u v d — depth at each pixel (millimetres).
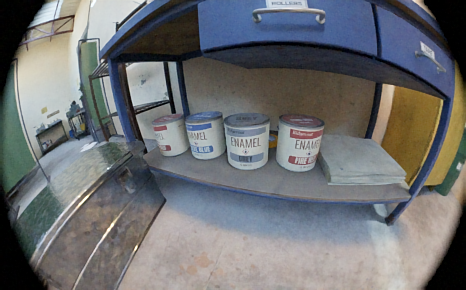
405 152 375
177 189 702
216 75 867
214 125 546
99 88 1271
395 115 464
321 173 449
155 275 281
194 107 1049
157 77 1018
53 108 1762
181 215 545
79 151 1351
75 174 268
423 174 155
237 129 442
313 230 421
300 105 785
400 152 421
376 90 478
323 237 381
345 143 522
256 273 312
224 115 999
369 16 94
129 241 336
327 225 422
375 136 650
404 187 250
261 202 597
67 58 1688
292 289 238
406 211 274
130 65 1042
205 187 714
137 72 1058
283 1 153
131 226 368
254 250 392
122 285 199
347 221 405
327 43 172
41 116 1282
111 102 1459
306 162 446
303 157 437
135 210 408
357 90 589
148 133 1421
